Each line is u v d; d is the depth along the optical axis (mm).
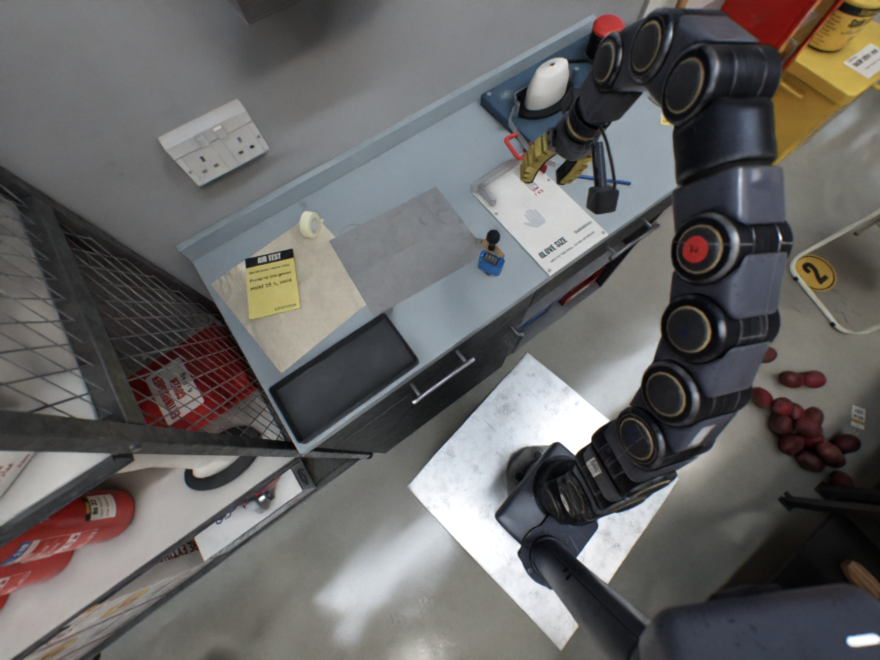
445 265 791
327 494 1477
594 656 1287
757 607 158
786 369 1608
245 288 782
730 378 261
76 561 796
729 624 153
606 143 372
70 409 423
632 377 1609
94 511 735
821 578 1189
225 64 588
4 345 451
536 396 883
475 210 838
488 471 829
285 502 1241
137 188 649
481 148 898
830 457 1384
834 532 1232
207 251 814
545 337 1678
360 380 710
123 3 473
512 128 848
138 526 817
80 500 722
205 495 835
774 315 256
